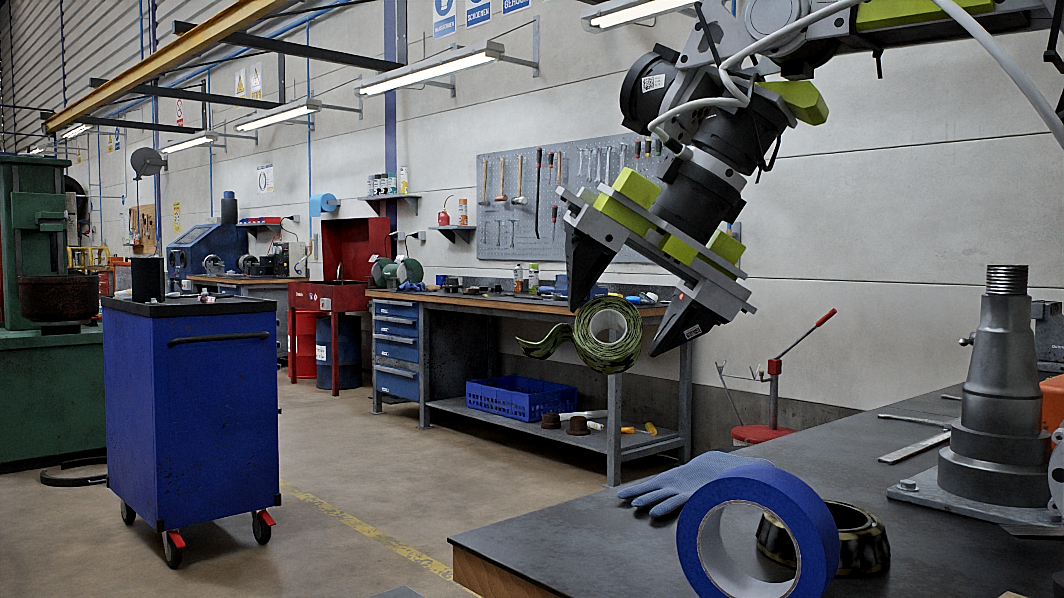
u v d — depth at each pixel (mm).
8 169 4616
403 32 6267
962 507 842
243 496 3001
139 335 2872
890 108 3411
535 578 679
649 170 4419
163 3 10884
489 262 5575
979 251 3168
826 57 593
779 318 3860
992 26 515
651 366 4489
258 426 3026
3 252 4713
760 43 504
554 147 4996
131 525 3299
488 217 5536
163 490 2801
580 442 4043
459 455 4442
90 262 12860
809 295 3734
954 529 803
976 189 3166
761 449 1123
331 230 6996
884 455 1093
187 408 2840
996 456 852
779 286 3852
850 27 529
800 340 3453
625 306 628
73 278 4348
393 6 6379
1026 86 362
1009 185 3076
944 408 1422
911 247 3369
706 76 622
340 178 7180
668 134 644
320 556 2976
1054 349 1874
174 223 10799
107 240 13592
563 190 600
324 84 7337
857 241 3547
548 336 629
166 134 10915
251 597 2624
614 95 4615
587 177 4715
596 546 753
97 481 3835
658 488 914
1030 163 3019
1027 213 3034
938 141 3268
